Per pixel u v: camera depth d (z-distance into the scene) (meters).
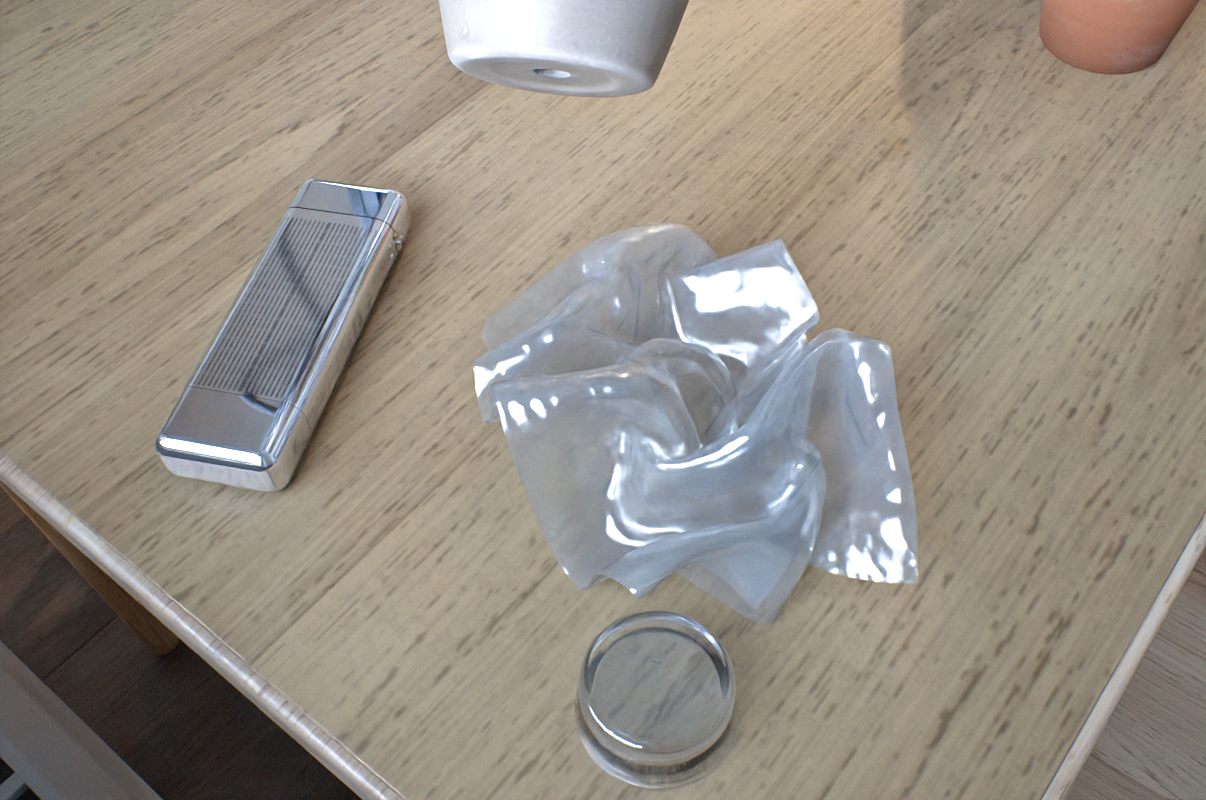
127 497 0.437
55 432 0.457
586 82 0.361
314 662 0.393
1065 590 0.400
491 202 0.532
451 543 0.420
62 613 1.230
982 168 0.535
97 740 0.772
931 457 0.437
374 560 0.416
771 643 0.392
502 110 0.573
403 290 0.499
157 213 0.534
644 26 0.327
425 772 0.368
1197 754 0.647
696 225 0.518
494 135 0.561
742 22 0.612
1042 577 0.404
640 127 0.561
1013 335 0.472
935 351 0.469
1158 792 0.635
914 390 0.457
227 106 0.582
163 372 0.474
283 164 0.553
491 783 0.365
